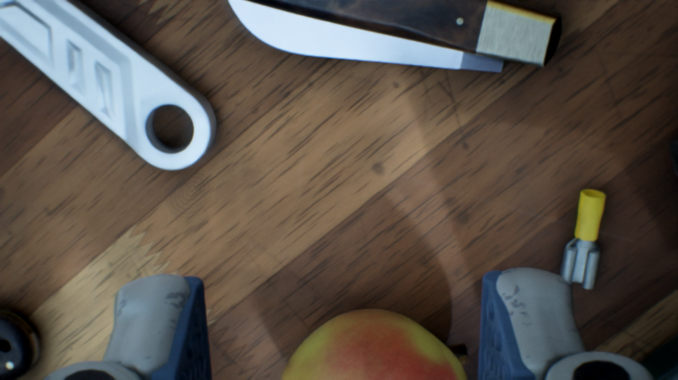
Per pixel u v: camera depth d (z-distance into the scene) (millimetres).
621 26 362
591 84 368
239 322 405
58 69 383
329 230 392
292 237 395
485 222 384
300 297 400
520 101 373
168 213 399
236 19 379
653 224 377
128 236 403
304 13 362
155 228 401
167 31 383
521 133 375
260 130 387
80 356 417
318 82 380
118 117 385
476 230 385
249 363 409
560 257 384
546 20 352
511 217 383
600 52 365
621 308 385
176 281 183
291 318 402
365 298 397
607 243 381
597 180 376
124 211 401
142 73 378
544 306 175
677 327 384
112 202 400
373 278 394
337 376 350
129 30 384
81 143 397
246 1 369
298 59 379
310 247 395
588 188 377
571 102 371
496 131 376
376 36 366
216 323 406
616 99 368
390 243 391
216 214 396
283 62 380
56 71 383
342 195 389
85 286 410
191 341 173
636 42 363
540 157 376
